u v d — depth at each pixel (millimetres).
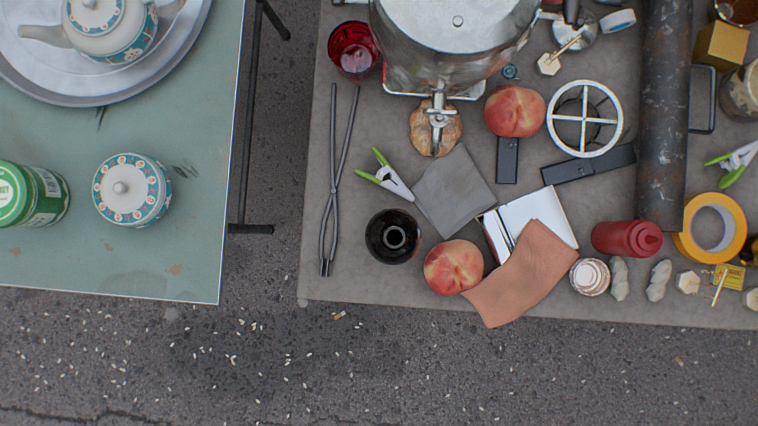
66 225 923
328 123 1087
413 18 723
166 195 873
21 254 921
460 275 1009
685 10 1017
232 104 928
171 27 930
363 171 1084
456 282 1002
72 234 922
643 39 1058
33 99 930
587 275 1076
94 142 927
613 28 1075
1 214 798
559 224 1072
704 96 1087
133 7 836
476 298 1058
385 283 1077
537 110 1002
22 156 926
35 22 931
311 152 1085
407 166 1084
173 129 927
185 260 920
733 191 1081
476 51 729
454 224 1073
